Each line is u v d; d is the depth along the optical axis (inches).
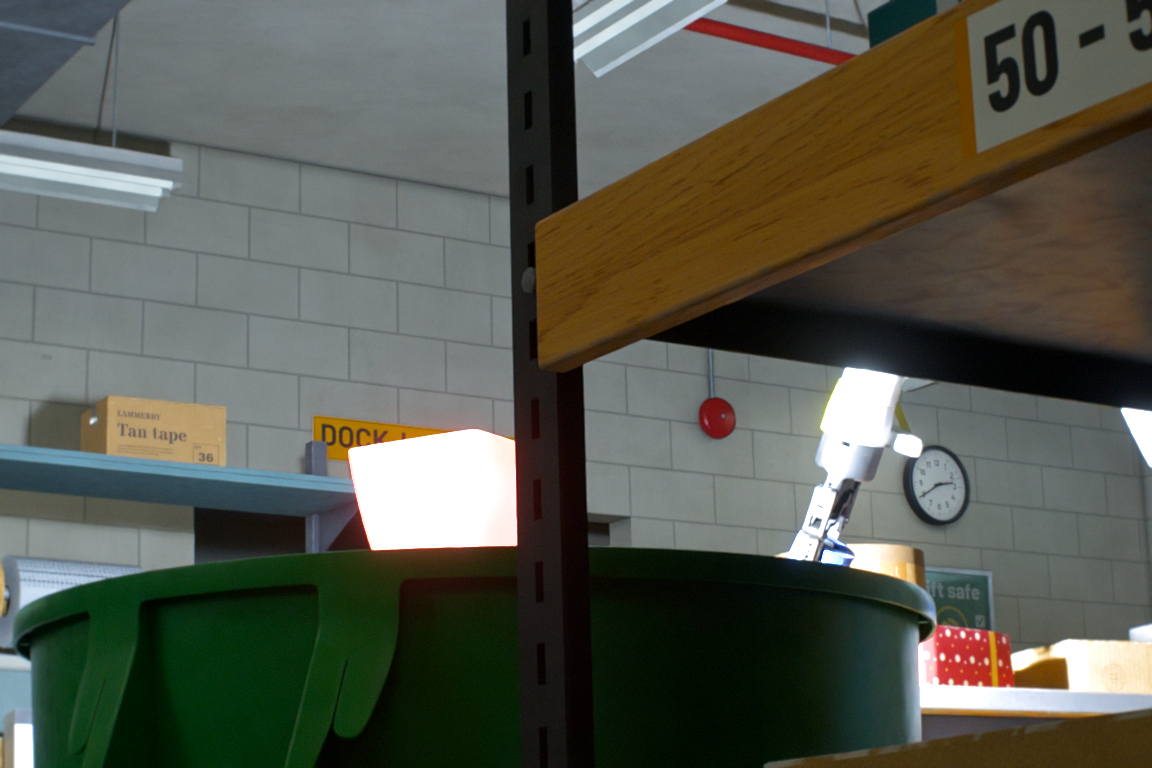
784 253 35.25
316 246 326.51
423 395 330.89
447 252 338.42
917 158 32.78
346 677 48.60
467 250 340.42
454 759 49.10
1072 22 30.27
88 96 299.87
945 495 380.32
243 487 201.34
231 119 310.39
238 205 321.01
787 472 364.43
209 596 51.20
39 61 250.90
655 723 50.11
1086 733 33.21
